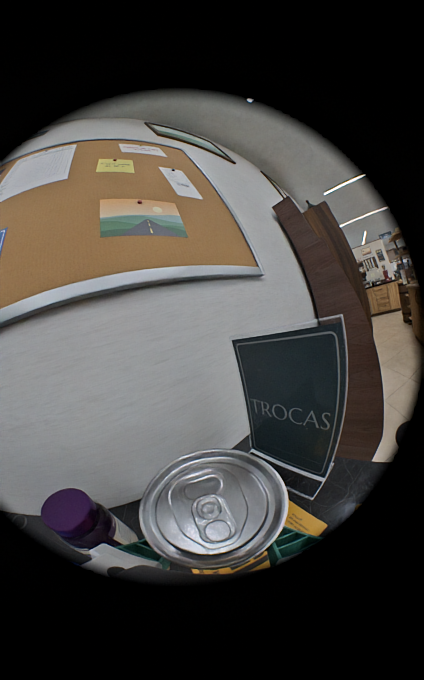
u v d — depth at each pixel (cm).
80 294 16.4
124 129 24.4
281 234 50.6
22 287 13.1
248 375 19.5
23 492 7.6
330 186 79.5
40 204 13.5
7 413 11.0
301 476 11.1
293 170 80.5
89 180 17.6
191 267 23.5
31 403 13.2
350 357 38.6
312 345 10.8
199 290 25.7
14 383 12.4
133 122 28.0
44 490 10.1
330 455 8.2
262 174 85.5
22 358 13.5
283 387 14.6
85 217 17.4
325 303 46.1
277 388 15.4
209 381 24.4
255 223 40.4
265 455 19.0
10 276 12.1
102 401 17.6
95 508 7.4
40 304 14.0
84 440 15.6
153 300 22.1
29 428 12.3
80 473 14.0
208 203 29.5
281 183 111.4
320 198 118.4
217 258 27.1
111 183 19.6
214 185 32.4
